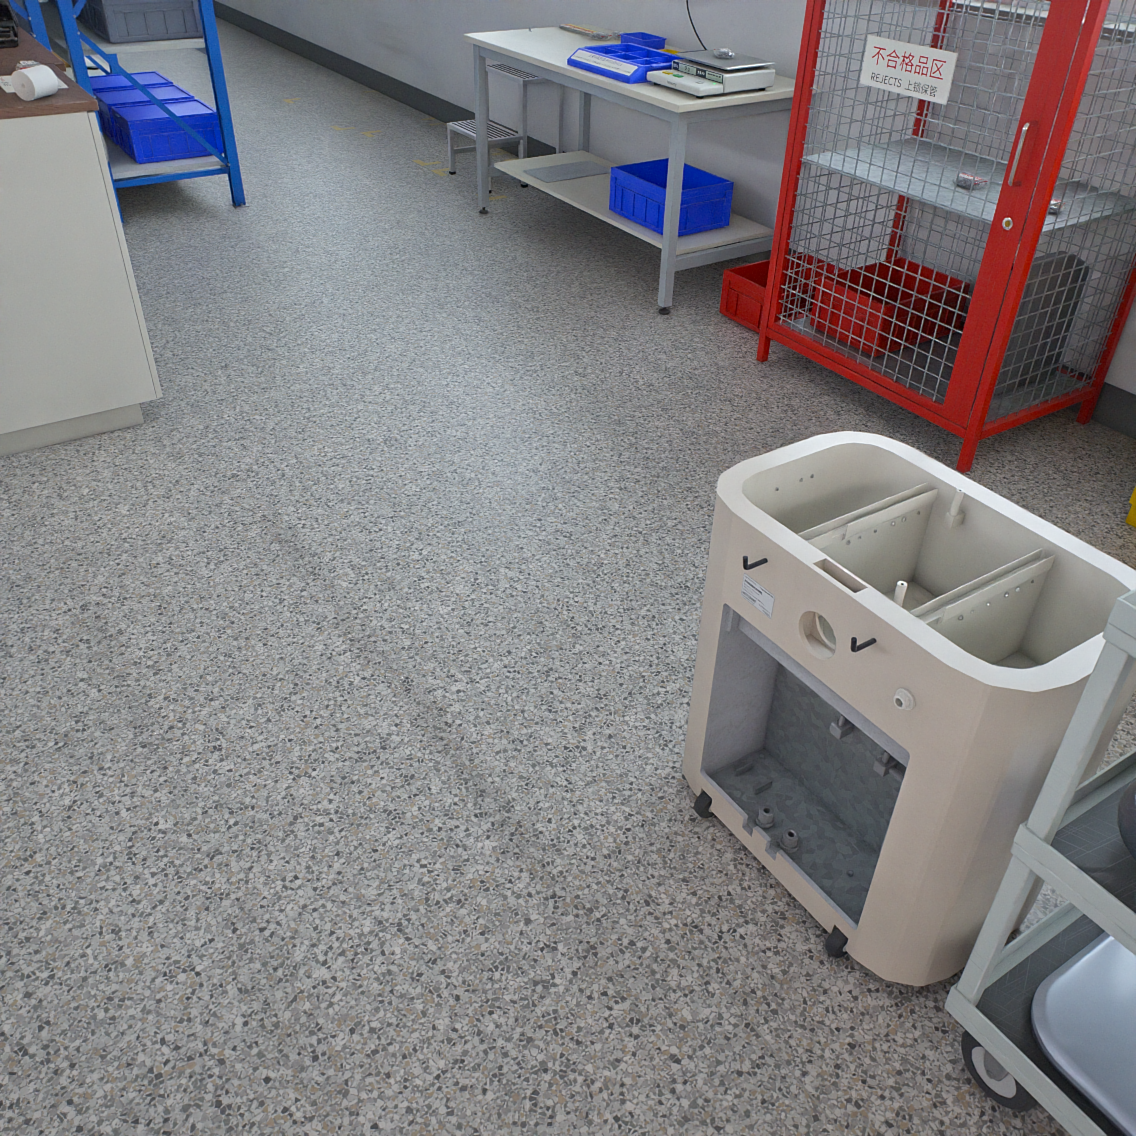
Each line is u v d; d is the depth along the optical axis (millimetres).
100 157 2661
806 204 3983
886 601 1372
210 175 4674
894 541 1656
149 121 4538
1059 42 2357
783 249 3288
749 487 1642
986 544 1600
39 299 2749
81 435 2998
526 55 4044
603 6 4641
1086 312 2911
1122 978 1429
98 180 2683
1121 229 2996
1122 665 1041
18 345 2777
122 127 4646
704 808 1873
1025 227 2565
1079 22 2307
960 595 1436
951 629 1439
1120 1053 1342
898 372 3203
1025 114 2476
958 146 3356
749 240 4037
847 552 1593
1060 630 1534
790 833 1764
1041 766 1343
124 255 2812
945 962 1582
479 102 4516
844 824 1813
